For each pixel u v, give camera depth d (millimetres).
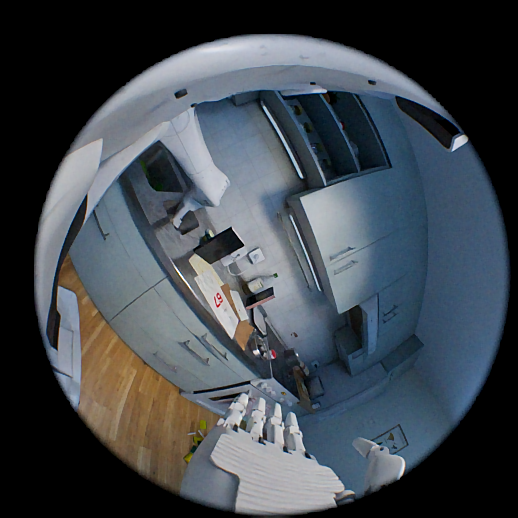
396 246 885
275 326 1475
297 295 1355
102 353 534
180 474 334
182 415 856
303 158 773
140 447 310
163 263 498
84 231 387
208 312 604
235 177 923
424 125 82
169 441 551
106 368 507
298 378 1497
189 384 902
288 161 912
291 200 892
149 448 362
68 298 272
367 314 951
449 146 63
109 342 634
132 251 492
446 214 615
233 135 789
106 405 333
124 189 383
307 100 611
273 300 1348
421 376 1343
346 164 785
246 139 814
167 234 525
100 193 89
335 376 1691
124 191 386
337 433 1377
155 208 486
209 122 712
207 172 344
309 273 1281
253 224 1073
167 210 735
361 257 886
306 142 632
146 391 715
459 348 641
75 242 386
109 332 671
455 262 665
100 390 363
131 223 447
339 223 785
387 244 870
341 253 860
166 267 506
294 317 1455
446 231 678
